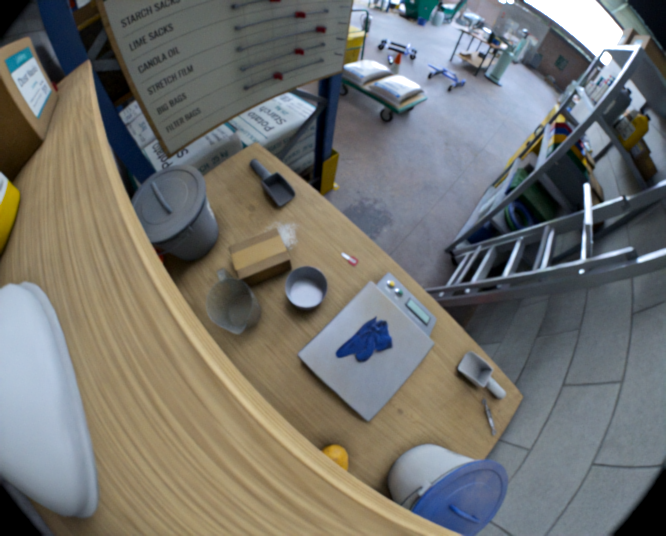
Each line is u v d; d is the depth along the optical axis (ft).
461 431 1.718
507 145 8.072
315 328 2.005
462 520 0.795
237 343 1.895
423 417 1.772
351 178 6.231
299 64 2.319
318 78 2.734
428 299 2.183
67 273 0.194
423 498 0.900
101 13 0.440
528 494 0.847
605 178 2.432
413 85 6.542
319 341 1.736
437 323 2.103
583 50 10.403
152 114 1.543
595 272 1.510
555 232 2.691
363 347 1.671
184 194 1.618
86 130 0.295
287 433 0.190
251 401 0.192
